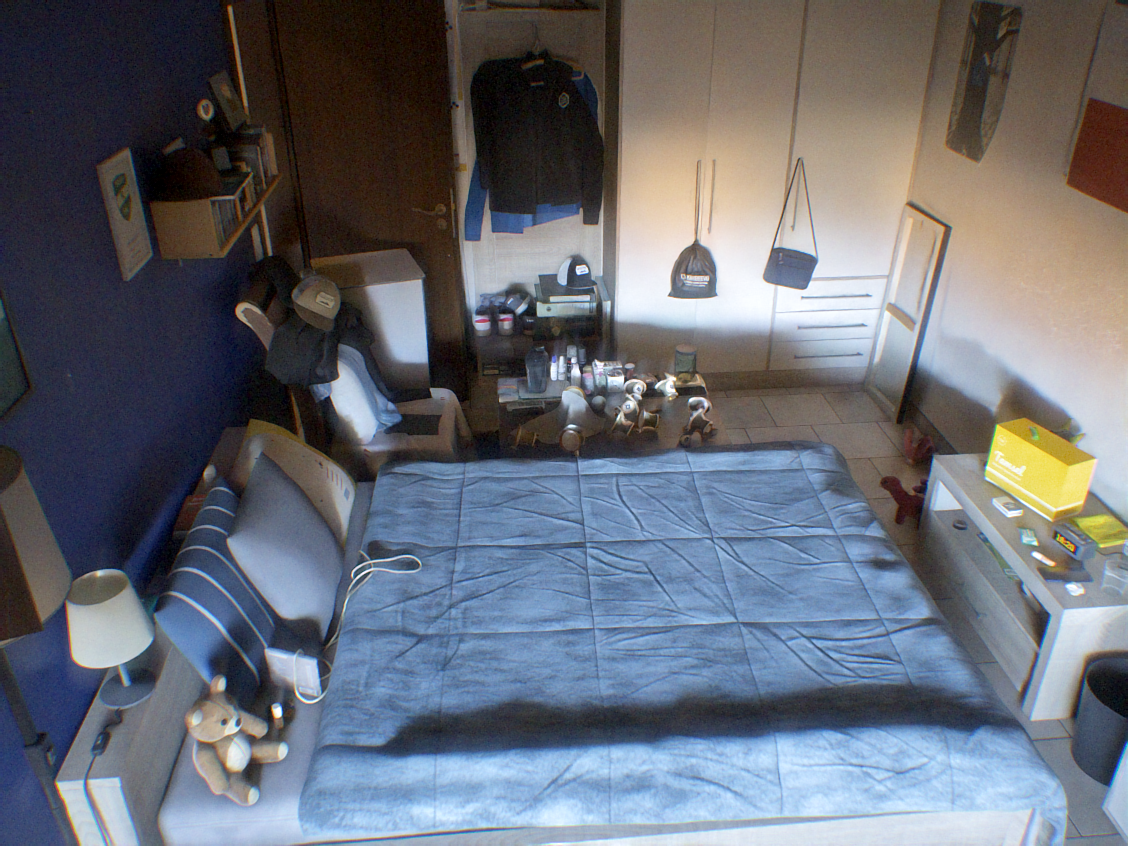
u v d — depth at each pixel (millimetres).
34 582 1328
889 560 2801
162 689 2188
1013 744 2169
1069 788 2753
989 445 4015
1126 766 2518
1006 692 3093
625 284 4707
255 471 2642
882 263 4784
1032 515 3195
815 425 4713
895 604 2620
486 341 4978
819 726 2198
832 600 2637
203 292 3110
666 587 2690
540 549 2852
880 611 2597
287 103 4511
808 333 4935
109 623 1959
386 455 3567
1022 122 3655
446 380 4904
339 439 3600
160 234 2699
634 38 4155
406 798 2056
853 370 5068
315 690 2373
